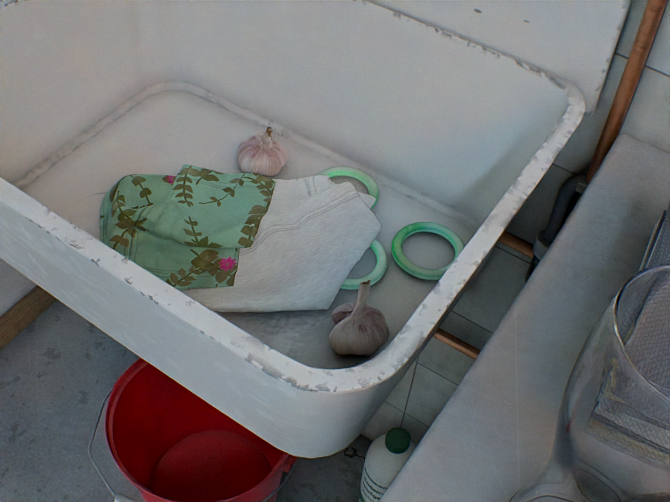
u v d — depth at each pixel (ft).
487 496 1.435
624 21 2.093
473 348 3.365
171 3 3.028
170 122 3.080
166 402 4.250
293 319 2.457
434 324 1.667
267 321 2.446
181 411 4.376
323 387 1.545
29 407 4.609
